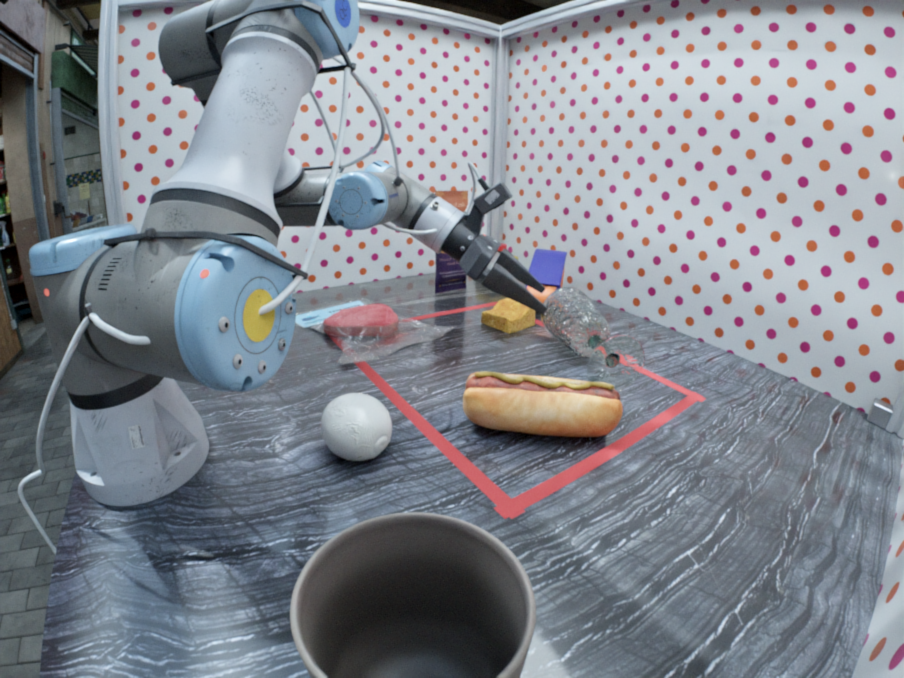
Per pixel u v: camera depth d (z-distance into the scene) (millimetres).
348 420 320
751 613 186
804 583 195
